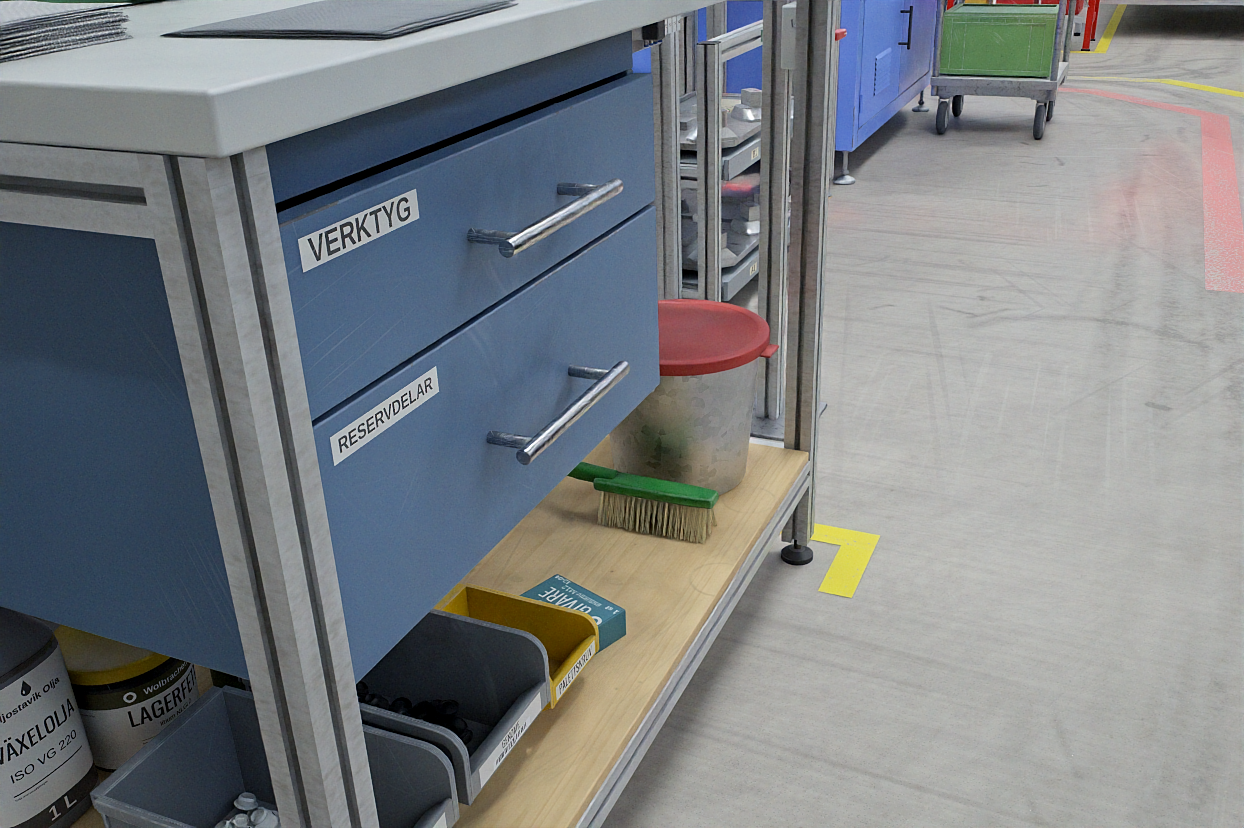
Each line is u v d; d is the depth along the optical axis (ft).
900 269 9.840
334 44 2.027
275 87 1.730
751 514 4.923
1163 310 8.747
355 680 2.309
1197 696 4.728
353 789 2.273
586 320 3.060
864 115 12.612
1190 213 11.084
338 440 2.139
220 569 2.297
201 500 2.234
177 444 2.196
